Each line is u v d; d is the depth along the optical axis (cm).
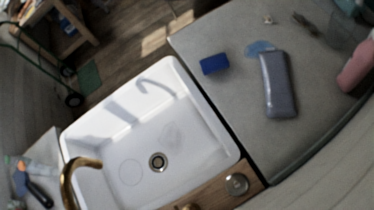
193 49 73.1
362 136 20.6
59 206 66.1
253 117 59.4
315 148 44.2
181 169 83.9
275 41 66.3
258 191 52.3
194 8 204.9
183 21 201.5
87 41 232.0
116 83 194.1
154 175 85.6
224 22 74.3
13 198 73.4
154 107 95.7
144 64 193.4
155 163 87.2
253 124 58.6
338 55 58.3
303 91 57.9
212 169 58.9
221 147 83.2
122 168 90.3
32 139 118.2
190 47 73.7
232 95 63.4
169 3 181.6
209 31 74.4
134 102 84.8
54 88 184.7
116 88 192.0
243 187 53.2
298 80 59.5
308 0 69.2
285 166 51.9
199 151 84.8
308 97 56.8
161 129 92.5
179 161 85.3
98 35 229.8
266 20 69.2
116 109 82.0
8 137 94.7
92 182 77.4
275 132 56.1
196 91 69.1
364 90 51.5
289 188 29.8
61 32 219.2
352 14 57.1
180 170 83.8
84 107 194.9
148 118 96.1
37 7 141.8
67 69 204.8
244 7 74.9
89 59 218.2
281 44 65.3
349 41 58.6
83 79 208.3
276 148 54.4
